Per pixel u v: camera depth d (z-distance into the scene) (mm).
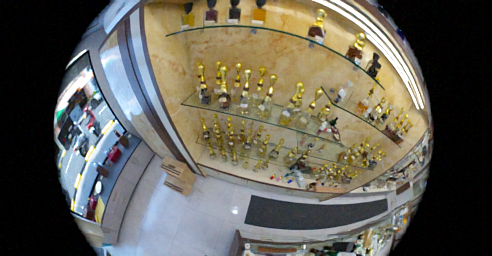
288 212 1372
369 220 913
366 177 717
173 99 635
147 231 867
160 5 177
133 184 1190
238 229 1195
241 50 529
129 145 1230
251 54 536
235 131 1093
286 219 1299
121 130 2021
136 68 392
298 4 240
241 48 520
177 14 311
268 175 1211
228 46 522
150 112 683
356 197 1397
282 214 1354
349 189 930
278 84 638
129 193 1071
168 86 551
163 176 1547
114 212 641
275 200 1501
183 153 1103
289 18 322
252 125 972
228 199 1477
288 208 1414
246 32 440
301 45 418
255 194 1558
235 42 497
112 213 592
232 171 1211
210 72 680
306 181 1172
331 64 426
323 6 167
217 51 557
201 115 1041
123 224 733
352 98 505
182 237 988
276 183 1152
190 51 572
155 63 389
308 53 437
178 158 1317
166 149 1218
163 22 276
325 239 771
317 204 1427
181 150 1054
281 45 454
